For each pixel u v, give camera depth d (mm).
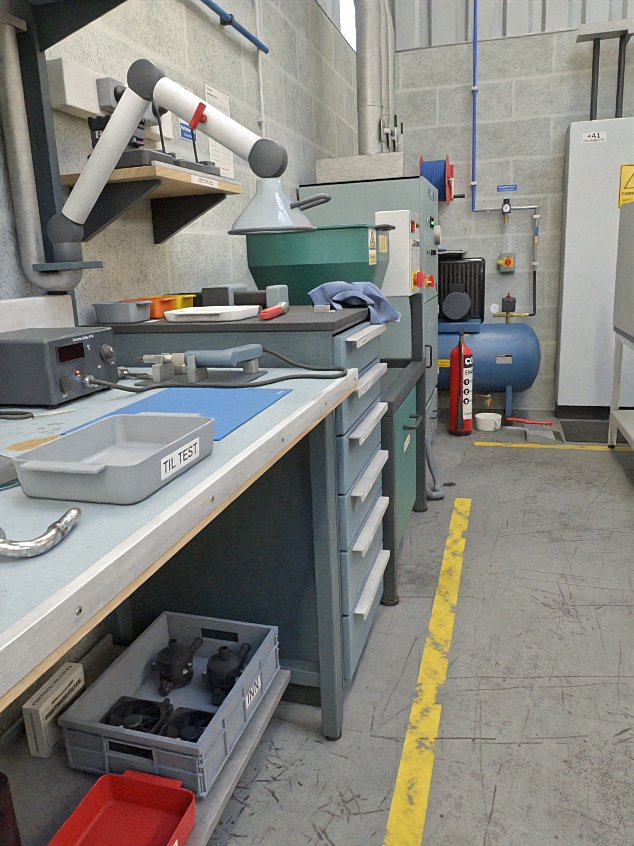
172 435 823
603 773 1404
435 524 2764
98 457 794
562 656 1823
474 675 1760
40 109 1365
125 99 1216
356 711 1640
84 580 488
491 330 4225
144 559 565
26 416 1036
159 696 1420
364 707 1653
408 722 1592
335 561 1449
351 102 4279
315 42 3453
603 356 4190
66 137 1527
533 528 2679
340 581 1553
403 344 3235
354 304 1855
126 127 1238
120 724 1300
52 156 1395
